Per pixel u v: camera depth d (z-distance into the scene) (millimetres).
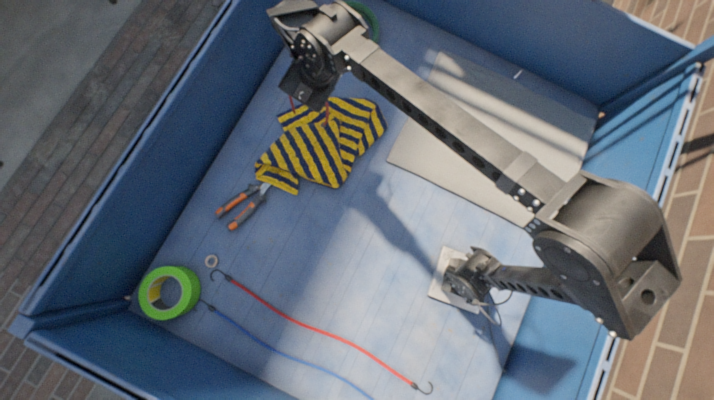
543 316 777
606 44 776
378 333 809
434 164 881
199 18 1498
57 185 1334
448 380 800
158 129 614
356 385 786
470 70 942
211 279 805
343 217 854
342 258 836
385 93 406
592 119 941
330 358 793
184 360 689
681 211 755
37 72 1411
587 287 300
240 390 683
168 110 615
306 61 482
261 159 825
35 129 1368
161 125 616
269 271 819
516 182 321
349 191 866
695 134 819
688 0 1097
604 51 794
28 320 534
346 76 923
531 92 942
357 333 806
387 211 863
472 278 632
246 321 797
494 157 333
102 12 1475
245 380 734
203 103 715
